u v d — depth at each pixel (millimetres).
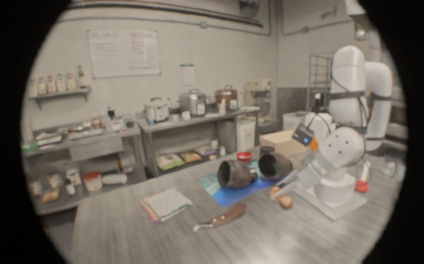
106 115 2225
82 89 1851
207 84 2949
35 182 1634
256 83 3001
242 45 3170
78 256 410
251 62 3368
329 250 405
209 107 3027
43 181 1914
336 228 472
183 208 618
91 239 480
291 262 391
